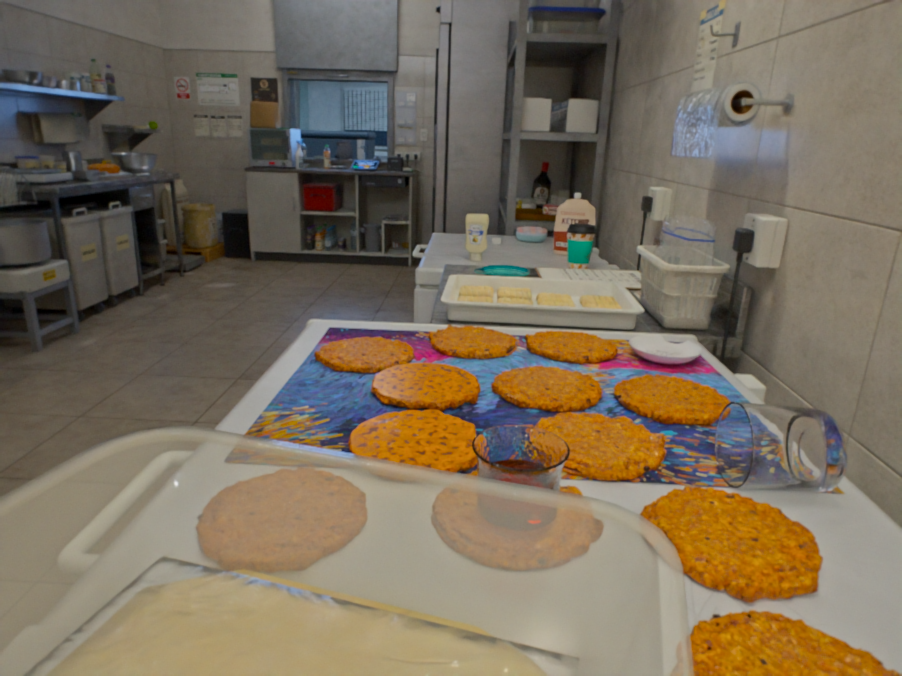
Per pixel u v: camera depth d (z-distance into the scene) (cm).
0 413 276.1
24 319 410.3
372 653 34.0
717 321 126.9
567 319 120.7
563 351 95.2
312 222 650.9
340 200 634.6
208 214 602.5
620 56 235.5
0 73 405.4
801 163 101.7
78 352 353.5
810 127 99.5
